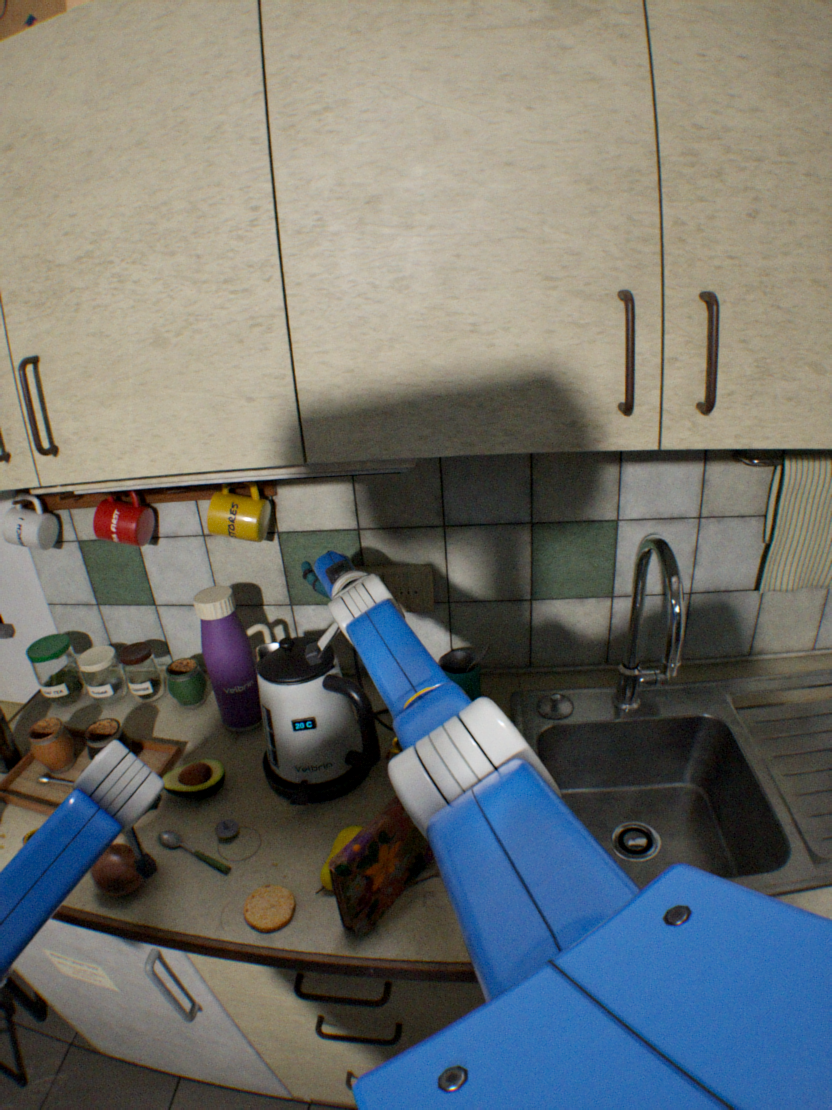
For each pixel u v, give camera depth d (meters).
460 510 0.999
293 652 0.834
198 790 0.811
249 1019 0.747
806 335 0.540
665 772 0.979
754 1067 0.066
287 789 0.836
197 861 0.730
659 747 0.962
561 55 0.459
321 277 0.573
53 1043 1.059
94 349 0.622
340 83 0.489
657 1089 0.071
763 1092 0.061
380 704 1.057
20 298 0.601
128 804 0.475
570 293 0.556
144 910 0.647
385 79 0.485
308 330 0.596
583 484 0.959
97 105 0.505
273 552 1.064
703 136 0.474
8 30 0.493
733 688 0.984
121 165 0.534
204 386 0.630
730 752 0.879
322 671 0.794
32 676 1.286
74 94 0.499
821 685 0.948
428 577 1.020
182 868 0.717
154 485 0.744
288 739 0.811
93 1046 1.072
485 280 0.560
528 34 0.453
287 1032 0.754
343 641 1.127
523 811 0.270
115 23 0.464
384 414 0.626
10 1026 1.078
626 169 0.499
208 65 0.486
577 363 0.584
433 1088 0.091
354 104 0.498
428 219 0.541
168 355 0.619
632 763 0.978
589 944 0.119
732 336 0.553
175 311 0.598
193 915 0.644
